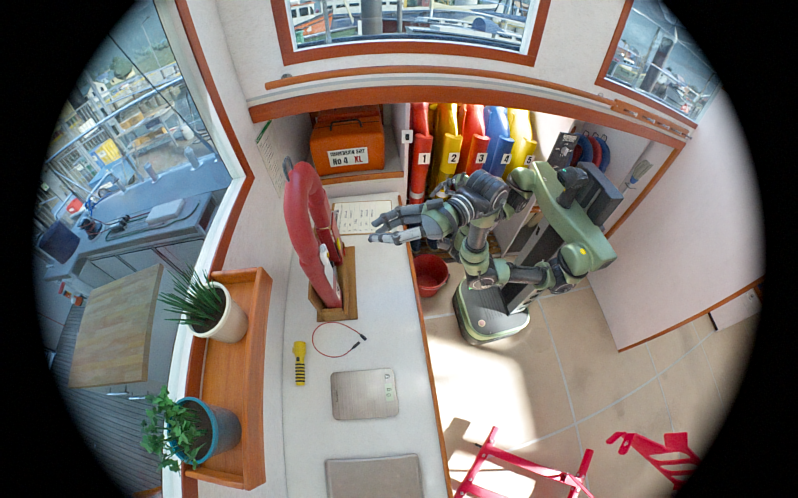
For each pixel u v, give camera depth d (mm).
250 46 473
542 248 1108
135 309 794
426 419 687
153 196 1269
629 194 1340
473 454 1226
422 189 1420
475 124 1216
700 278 833
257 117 661
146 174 3231
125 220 1085
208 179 1319
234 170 626
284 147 999
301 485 538
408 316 899
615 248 1596
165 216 1085
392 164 1321
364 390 727
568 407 1343
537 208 1575
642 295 1323
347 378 748
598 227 740
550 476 988
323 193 718
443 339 1701
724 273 667
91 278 1084
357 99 684
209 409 264
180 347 355
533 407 1377
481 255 622
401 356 813
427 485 556
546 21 471
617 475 956
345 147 1122
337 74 573
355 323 881
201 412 265
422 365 794
